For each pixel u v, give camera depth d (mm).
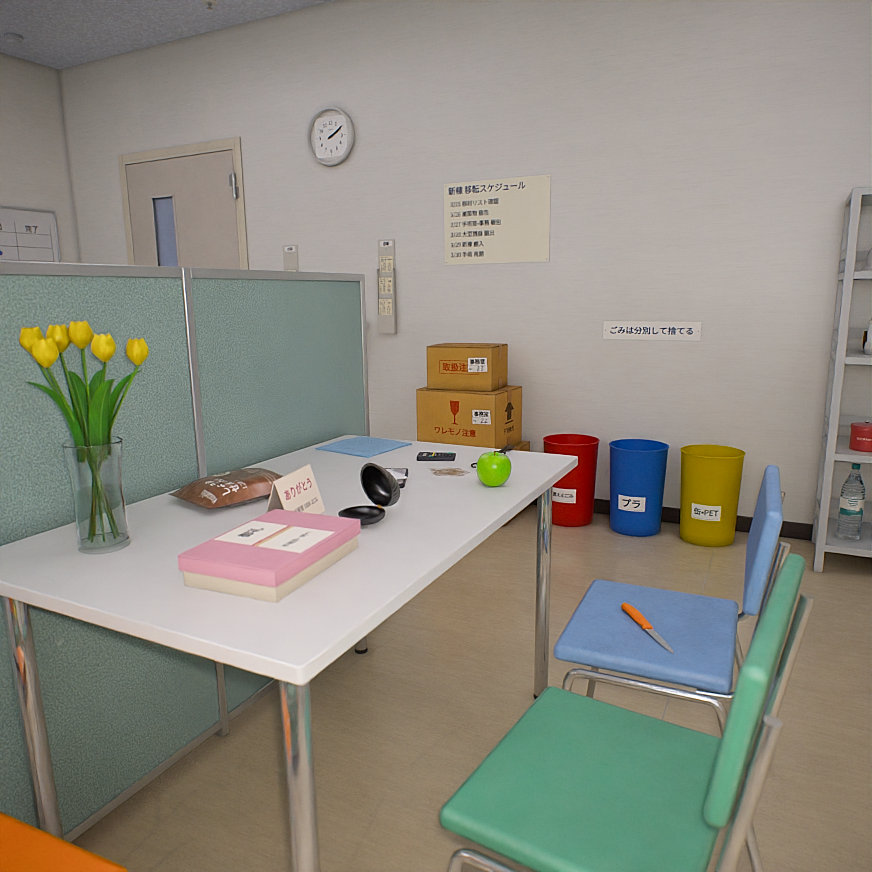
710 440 3298
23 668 1201
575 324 3488
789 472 3167
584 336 3478
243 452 1795
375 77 3727
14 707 1293
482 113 3500
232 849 1437
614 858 867
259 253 4301
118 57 4525
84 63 4672
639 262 3292
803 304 3015
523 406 3697
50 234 4828
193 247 4526
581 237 3393
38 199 4744
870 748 1725
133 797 1591
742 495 3278
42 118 4720
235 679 1837
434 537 1249
